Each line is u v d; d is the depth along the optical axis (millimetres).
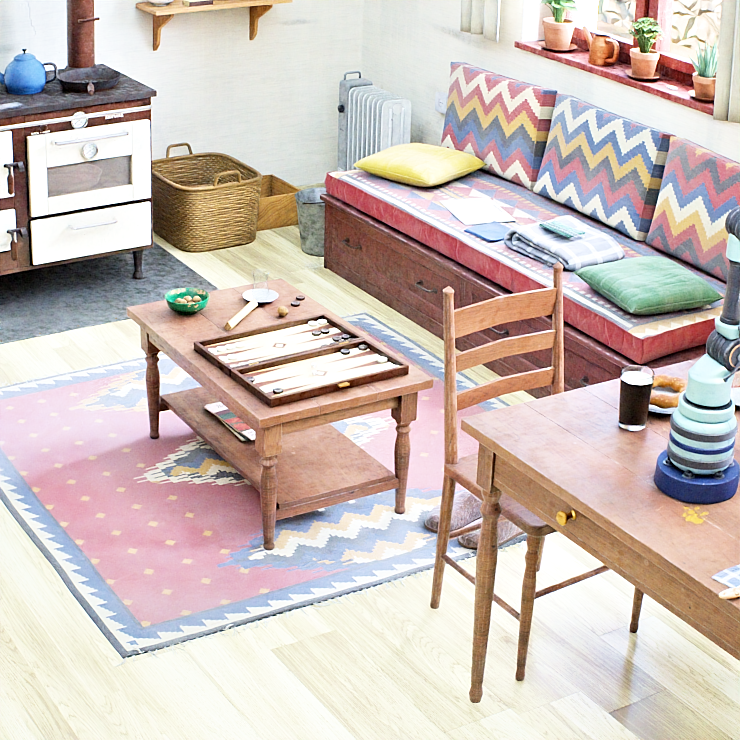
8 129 5494
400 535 4336
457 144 6260
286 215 6801
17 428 4879
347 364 4319
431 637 3871
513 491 3275
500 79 6011
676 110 5319
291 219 6823
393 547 4274
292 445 4529
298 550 4243
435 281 5628
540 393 5191
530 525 3516
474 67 6223
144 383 5231
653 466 3144
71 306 5867
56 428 4890
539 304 3836
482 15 6081
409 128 6631
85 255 5927
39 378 5256
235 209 6468
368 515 4436
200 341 4396
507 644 3848
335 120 7180
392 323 5807
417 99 6775
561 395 3457
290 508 4225
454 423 3751
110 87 5836
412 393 4283
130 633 3829
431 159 5971
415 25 6666
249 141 6976
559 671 3739
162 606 3952
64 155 5709
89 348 5509
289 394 4083
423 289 5642
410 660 3773
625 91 5540
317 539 4300
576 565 4215
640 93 5469
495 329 5347
